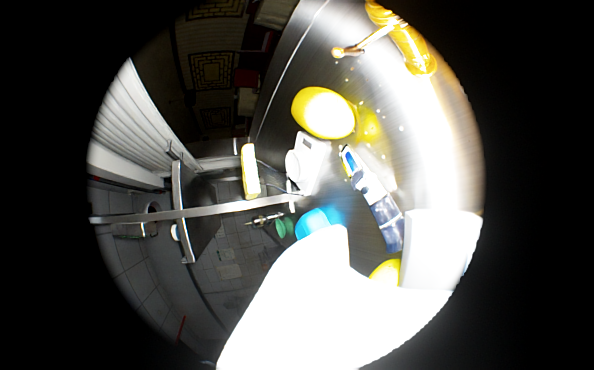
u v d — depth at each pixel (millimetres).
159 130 265
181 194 293
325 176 227
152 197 1377
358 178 123
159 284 984
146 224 199
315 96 115
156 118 213
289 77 280
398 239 79
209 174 1492
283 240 515
